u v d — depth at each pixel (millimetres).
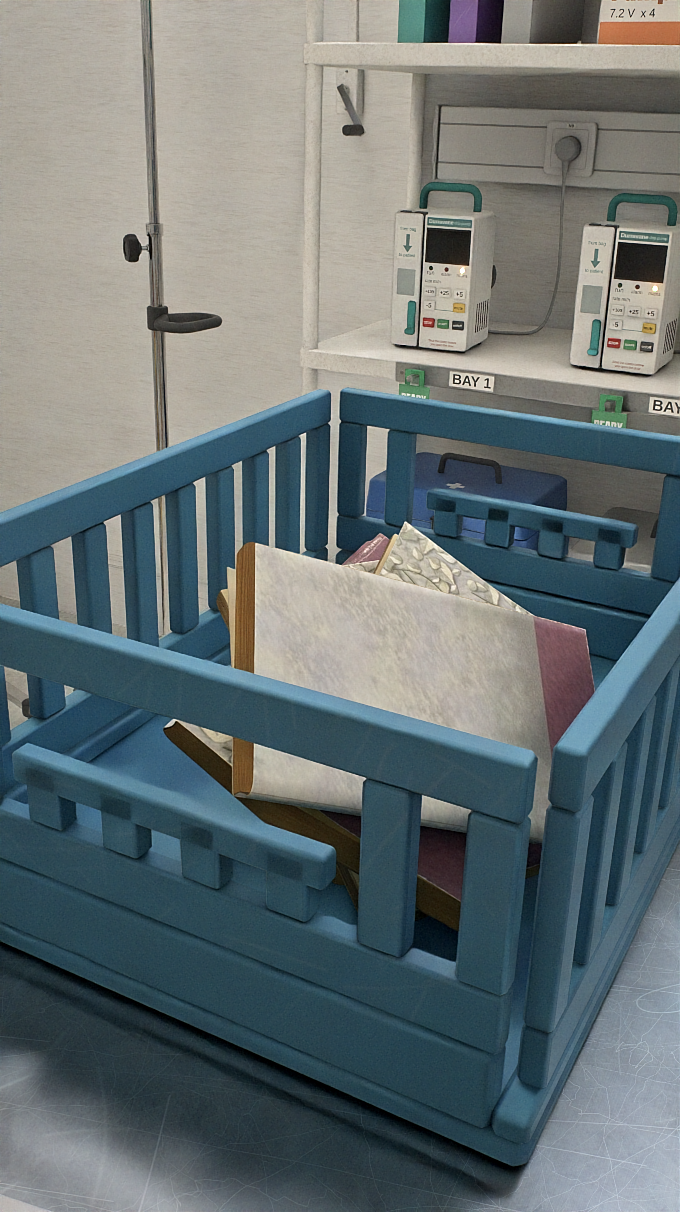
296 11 2114
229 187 2295
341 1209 385
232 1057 445
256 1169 399
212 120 2261
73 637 413
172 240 2393
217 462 665
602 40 1617
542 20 1657
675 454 681
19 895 479
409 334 1844
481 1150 402
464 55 1584
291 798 424
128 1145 406
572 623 746
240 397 2452
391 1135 413
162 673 397
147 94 1917
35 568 546
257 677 387
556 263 2065
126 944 456
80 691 607
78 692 606
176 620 670
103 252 2478
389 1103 416
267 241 2299
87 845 448
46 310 2598
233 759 438
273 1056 437
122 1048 448
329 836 456
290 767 427
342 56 1659
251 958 429
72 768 441
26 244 2559
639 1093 434
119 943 458
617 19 1599
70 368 2624
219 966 435
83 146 2409
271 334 2367
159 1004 459
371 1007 408
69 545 2812
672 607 451
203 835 415
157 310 2047
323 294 2285
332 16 2088
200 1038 453
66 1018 461
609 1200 391
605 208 1996
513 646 512
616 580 725
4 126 2478
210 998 443
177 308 2445
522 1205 389
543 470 2210
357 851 457
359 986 403
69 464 2723
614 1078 440
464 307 1803
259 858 405
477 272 1808
